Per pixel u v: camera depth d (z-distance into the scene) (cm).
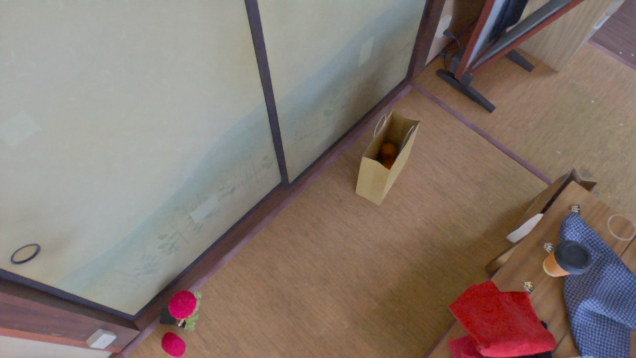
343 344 170.6
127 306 162.8
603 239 114.4
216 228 176.4
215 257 185.3
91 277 132.0
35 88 78.5
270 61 121.3
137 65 92.2
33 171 90.1
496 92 218.1
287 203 195.0
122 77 91.4
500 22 190.1
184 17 93.2
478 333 99.0
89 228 116.0
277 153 167.3
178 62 100.5
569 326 105.7
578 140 206.5
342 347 170.2
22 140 83.4
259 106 139.6
